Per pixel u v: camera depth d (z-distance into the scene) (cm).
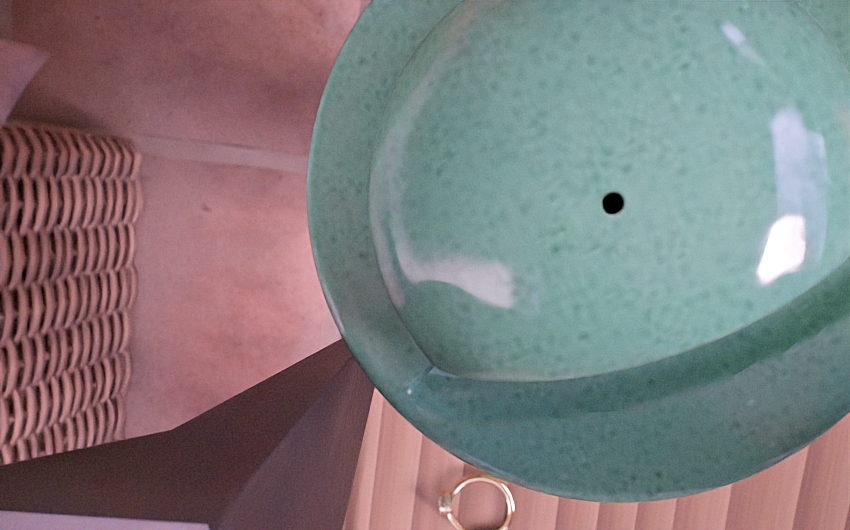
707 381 10.1
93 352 76.8
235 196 82.2
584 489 10.6
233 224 82.6
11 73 57.5
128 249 82.2
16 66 58.1
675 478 10.3
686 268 7.8
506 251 8.2
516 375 8.7
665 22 7.8
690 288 7.8
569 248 7.9
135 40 82.5
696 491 10.3
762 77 7.7
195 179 82.9
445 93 8.5
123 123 83.8
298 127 79.9
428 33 9.3
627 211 7.7
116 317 80.3
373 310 10.9
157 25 81.8
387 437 24.4
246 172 81.6
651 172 7.7
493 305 8.4
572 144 7.8
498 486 23.5
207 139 82.1
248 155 81.5
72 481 9.2
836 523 21.9
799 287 8.0
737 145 7.6
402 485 24.4
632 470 10.4
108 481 9.1
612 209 9.6
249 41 80.0
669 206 7.7
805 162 7.7
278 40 79.3
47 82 85.1
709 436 10.2
